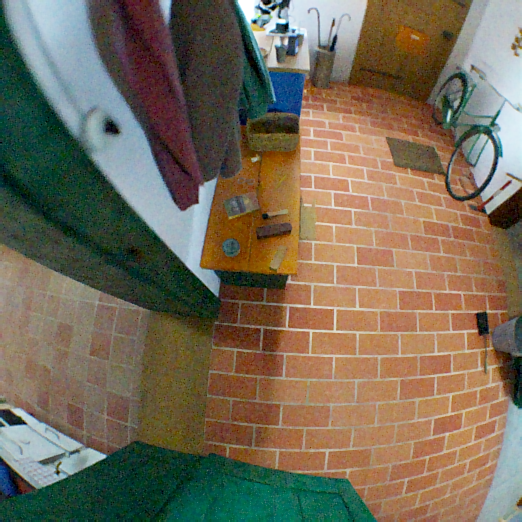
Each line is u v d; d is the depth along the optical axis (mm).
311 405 1292
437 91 2120
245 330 1436
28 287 1491
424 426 1216
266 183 1234
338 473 1139
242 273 1262
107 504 486
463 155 2016
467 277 1555
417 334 1423
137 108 449
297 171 1264
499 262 1604
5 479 303
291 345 1409
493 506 811
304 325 1449
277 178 1246
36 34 102
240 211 1151
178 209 797
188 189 693
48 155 229
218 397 1303
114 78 334
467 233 1684
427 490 1034
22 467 426
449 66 1720
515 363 1305
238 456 1182
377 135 2016
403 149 1947
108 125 316
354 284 1535
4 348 1290
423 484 1058
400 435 1207
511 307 1467
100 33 233
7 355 1273
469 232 1688
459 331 1422
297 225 1153
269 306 1486
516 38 600
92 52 243
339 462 1165
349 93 2257
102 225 388
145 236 557
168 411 1261
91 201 348
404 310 1479
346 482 1059
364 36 1689
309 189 1777
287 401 1300
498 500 827
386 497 1050
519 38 569
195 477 855
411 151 1948
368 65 2030
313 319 1461
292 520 660
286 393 1316
